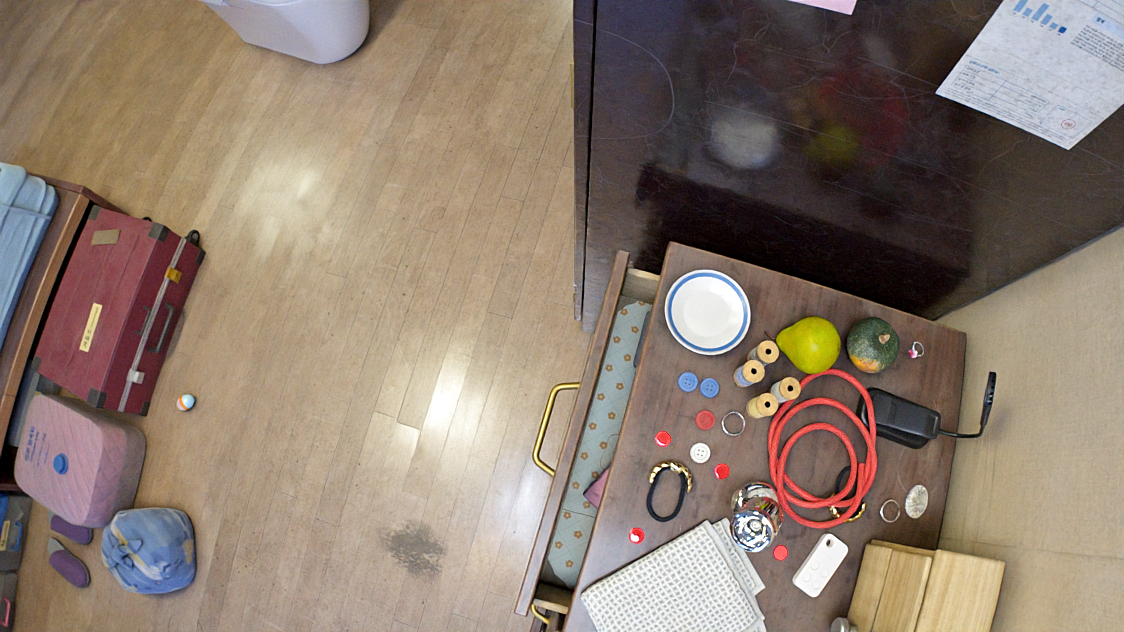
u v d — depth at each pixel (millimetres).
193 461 1460
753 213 672
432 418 1481
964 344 667
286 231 1632
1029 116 348
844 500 624
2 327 1265
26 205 1264
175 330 1564
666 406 661
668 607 582
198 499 1432
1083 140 338
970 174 448
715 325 678
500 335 1532
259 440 1474
